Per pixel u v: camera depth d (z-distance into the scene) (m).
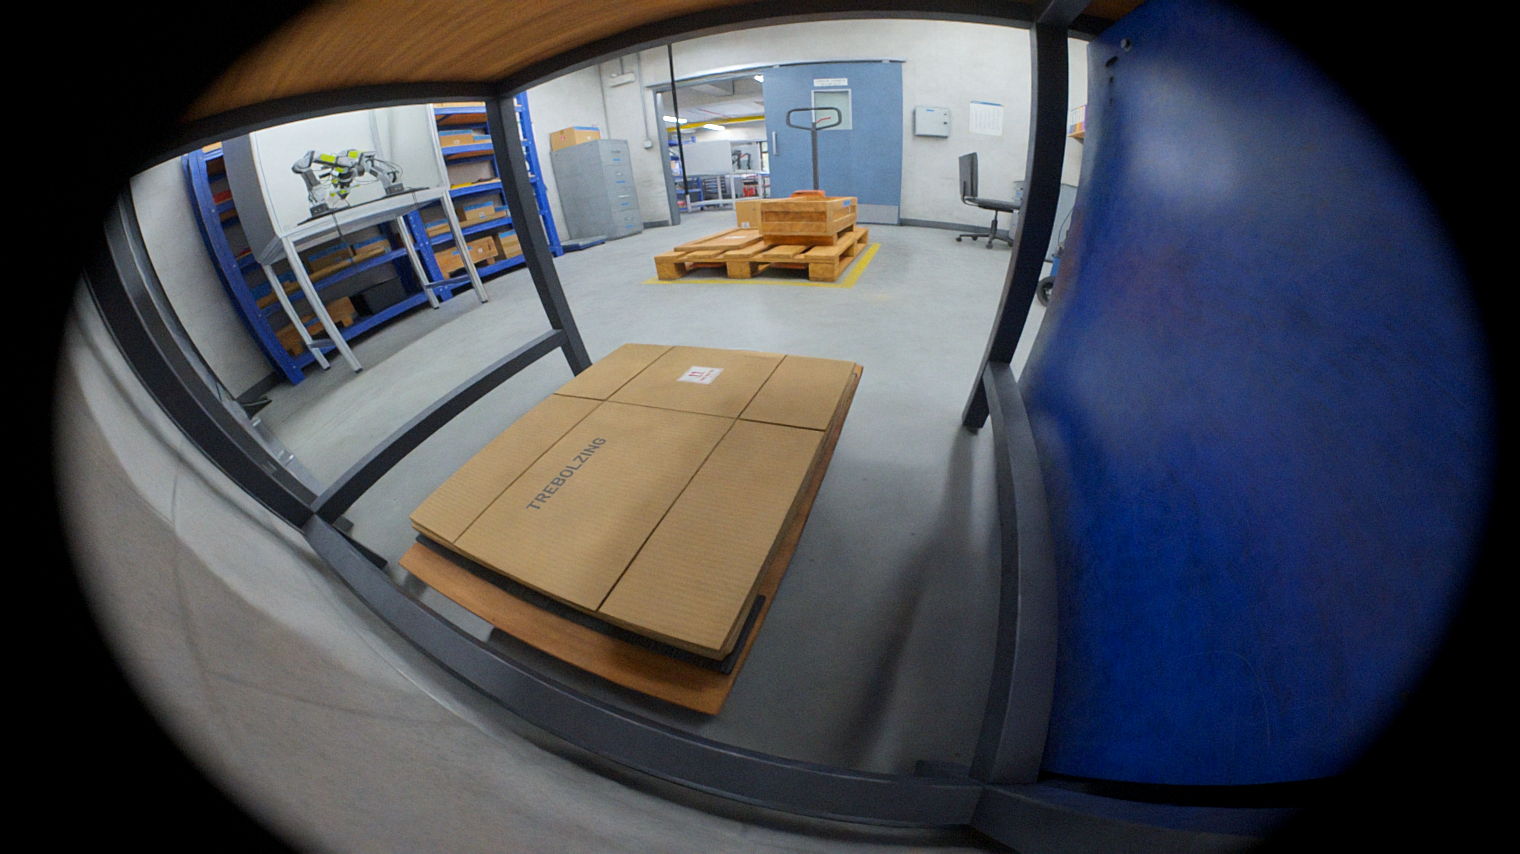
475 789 0.079
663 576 0.299
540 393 0.884
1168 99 0.109
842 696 0.337
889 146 2.716
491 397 0.888
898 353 0.963
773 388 0.526
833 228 1.526
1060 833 0.055
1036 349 0.529
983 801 0.120
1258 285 0.112
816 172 2.208
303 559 0.280
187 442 0.183
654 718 0.314
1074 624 0.249
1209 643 0.106
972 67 1.809
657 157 3.347
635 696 0.337
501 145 0.435
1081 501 0.320
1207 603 0.123
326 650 0.129
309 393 1.105
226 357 0.945
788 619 0.424
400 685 0.158
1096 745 0.132
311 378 1.271
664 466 0.409
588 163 2.708
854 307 1.253
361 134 0.835
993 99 2.041
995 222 2.398
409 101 0.232
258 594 0.117
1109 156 0.239
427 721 0.128
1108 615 0.210
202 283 0.626
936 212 3.213
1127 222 0.247
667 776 0.209
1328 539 0.063
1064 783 0.121
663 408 0.500
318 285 1.192
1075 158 2.242
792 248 1.570
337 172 0.731
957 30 1.483
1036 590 0.260
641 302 1.420
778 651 0.389
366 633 0.218
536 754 0.161
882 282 1.518
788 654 0.385
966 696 0.318
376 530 0.519
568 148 2.583
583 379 0.578
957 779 0.159
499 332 1.313
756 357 0.604
